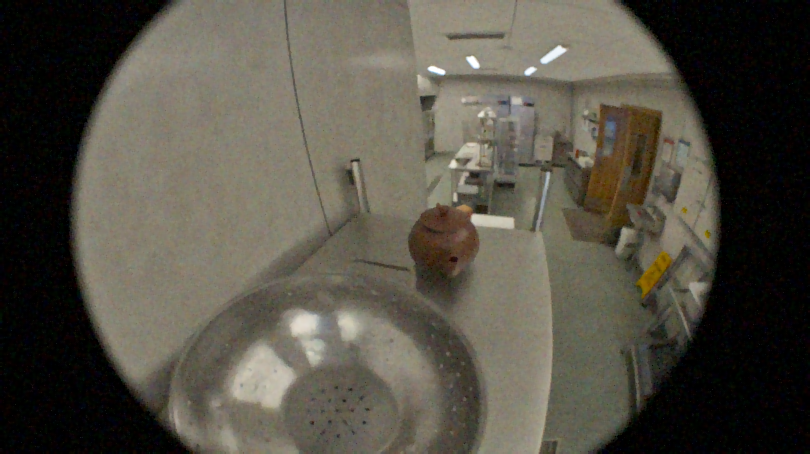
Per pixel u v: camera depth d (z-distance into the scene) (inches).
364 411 7.24
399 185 36.49
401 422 6.62
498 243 17.27
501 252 16.28
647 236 73.36
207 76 8.86
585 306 71.86
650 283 60.68
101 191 4.91
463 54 106.32
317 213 20.28
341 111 21.09
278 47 12.61
